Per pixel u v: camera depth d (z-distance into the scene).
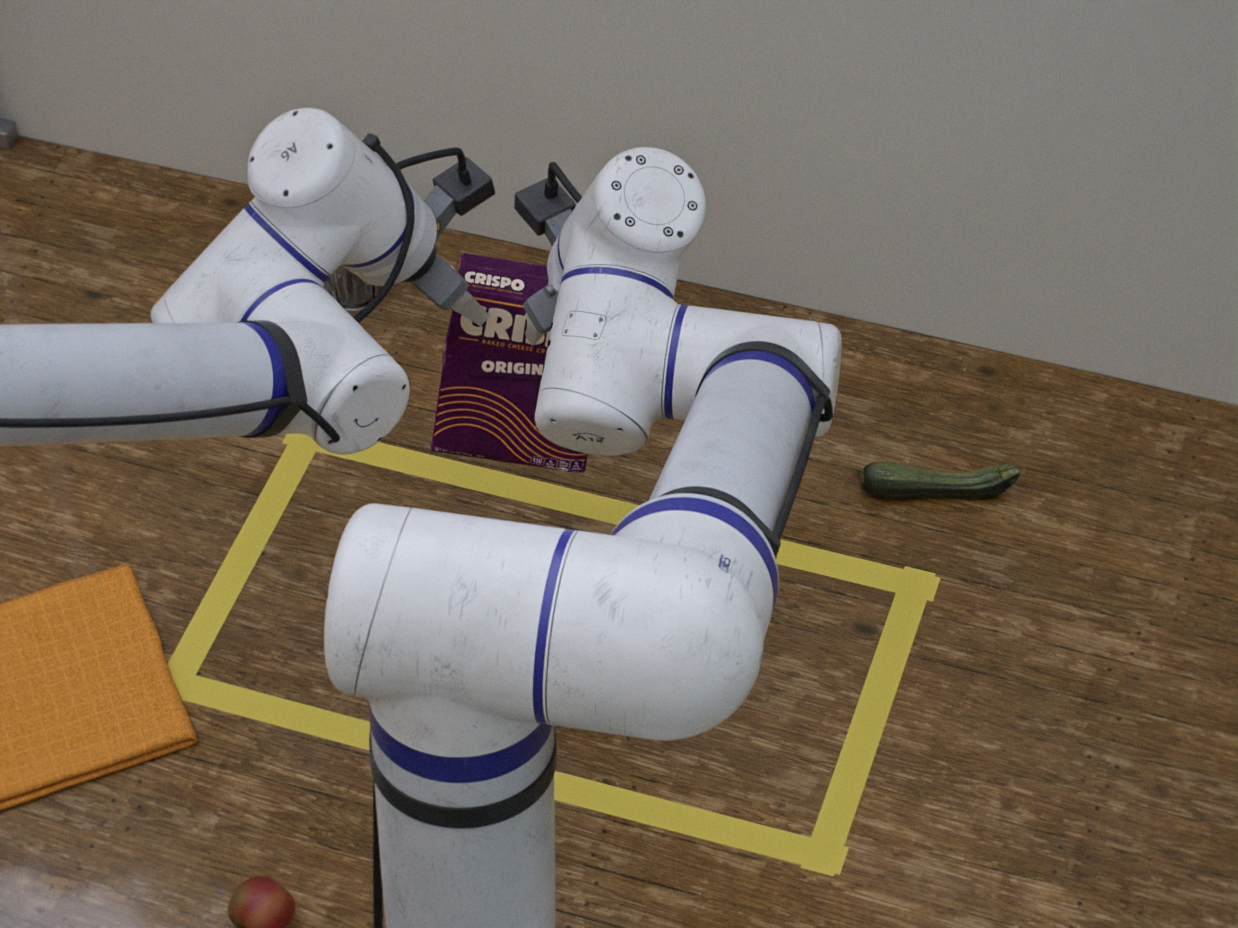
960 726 2.909
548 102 3.197
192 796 2.862
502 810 1.994
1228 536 3.072
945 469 3.141
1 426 2.167
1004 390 3.219
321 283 2.568
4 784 2.856
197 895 2.783
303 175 2.500
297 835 2.829
